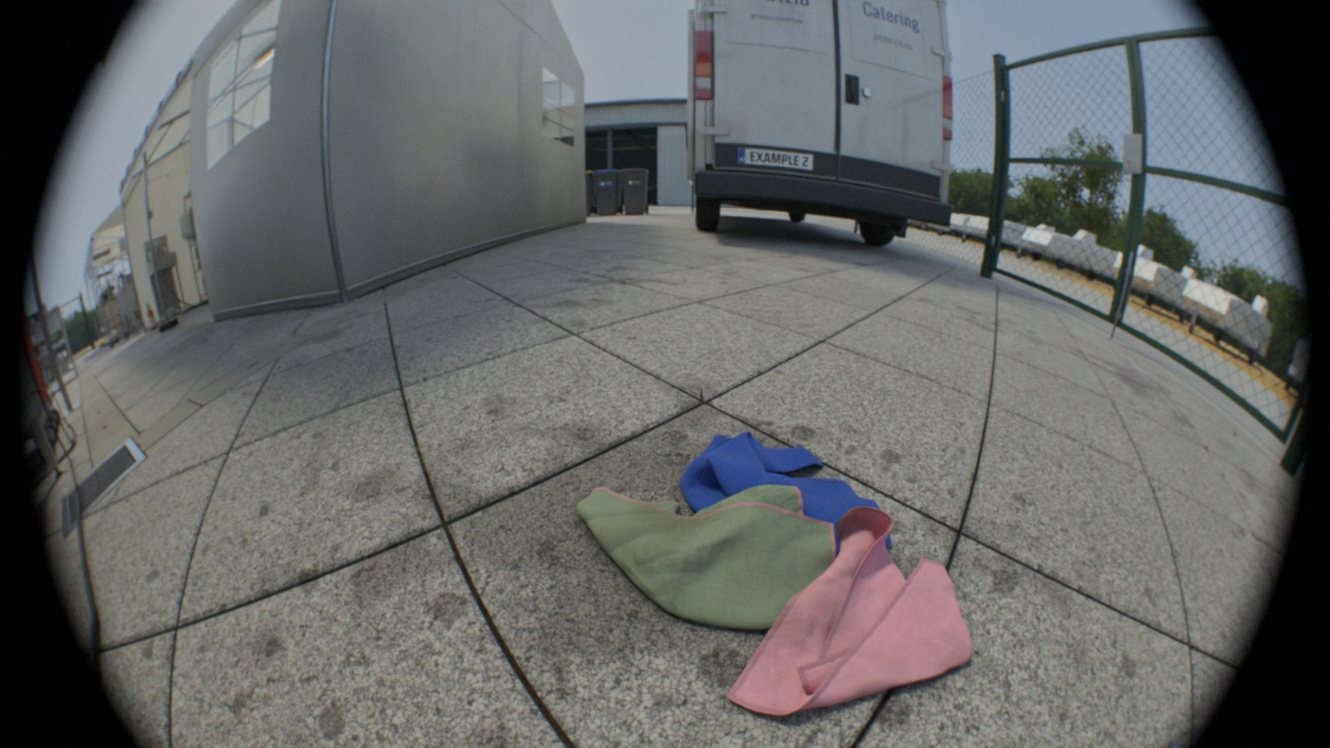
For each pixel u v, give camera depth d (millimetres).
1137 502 249
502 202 2634
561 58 3215
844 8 1630
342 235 1202
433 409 540
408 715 155
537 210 3325
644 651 235
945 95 1815
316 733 110
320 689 143
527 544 325
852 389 608
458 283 1448
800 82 1953
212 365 717
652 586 274
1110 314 1049
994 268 2063
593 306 1045
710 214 3019
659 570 279
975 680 165
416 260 1759
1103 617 150
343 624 204
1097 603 167
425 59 1371
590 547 328
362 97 1071
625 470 431
